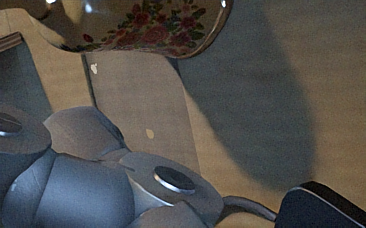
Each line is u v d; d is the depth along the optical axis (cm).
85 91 35.4
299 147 24.9
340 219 23.1
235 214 28.7
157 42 25.4
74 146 10.6
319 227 24.0
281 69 24.5
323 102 23.4
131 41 24.6
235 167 27.9
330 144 23.7
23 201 8.7
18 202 8.7
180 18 24.7
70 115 11.1
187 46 26.4
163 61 30.2
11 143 8.6
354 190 23.4
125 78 32.8
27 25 38.4
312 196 23.8
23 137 8.9
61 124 11.0
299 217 24.6
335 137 23.5
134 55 31.7
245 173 27.5
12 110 9.5
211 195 10.0
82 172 8.9
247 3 24.9
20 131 9.0
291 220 25.0
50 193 8.7
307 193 24.0
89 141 10.6
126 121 33.8
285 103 24.8
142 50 26.1
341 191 23.9
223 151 28.2
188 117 29.9
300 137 24.7
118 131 12.1
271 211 26.4
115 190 9.0
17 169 8.6
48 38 24.3
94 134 10.7
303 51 23.5
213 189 10.3
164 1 23.8
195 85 28.5
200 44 26.6
